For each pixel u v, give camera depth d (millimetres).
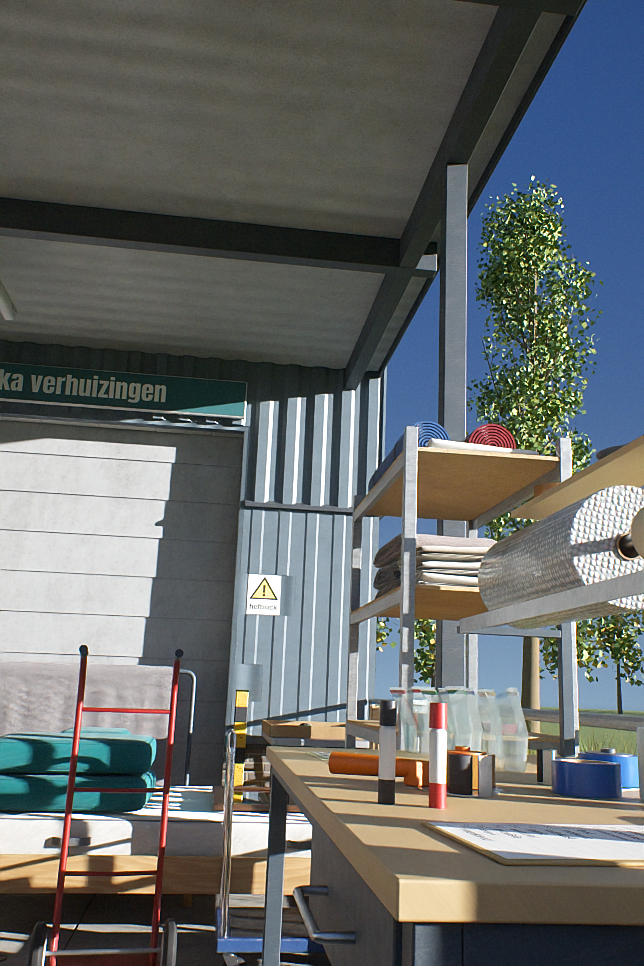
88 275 5799
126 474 7102
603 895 704
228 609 7004
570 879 716
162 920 4047
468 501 3244
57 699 6148
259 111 4094
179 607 6958
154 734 6186
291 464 7029
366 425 7193
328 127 4188
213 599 7006
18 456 7022
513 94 3916
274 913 2123
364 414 7227
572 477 2040
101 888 3638
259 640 6726
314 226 5075
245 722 6405
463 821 1022
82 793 3808
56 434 7089
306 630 6783
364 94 3951
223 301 6102
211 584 7029
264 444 7036
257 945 3177
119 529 7009
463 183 4104
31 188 4810
